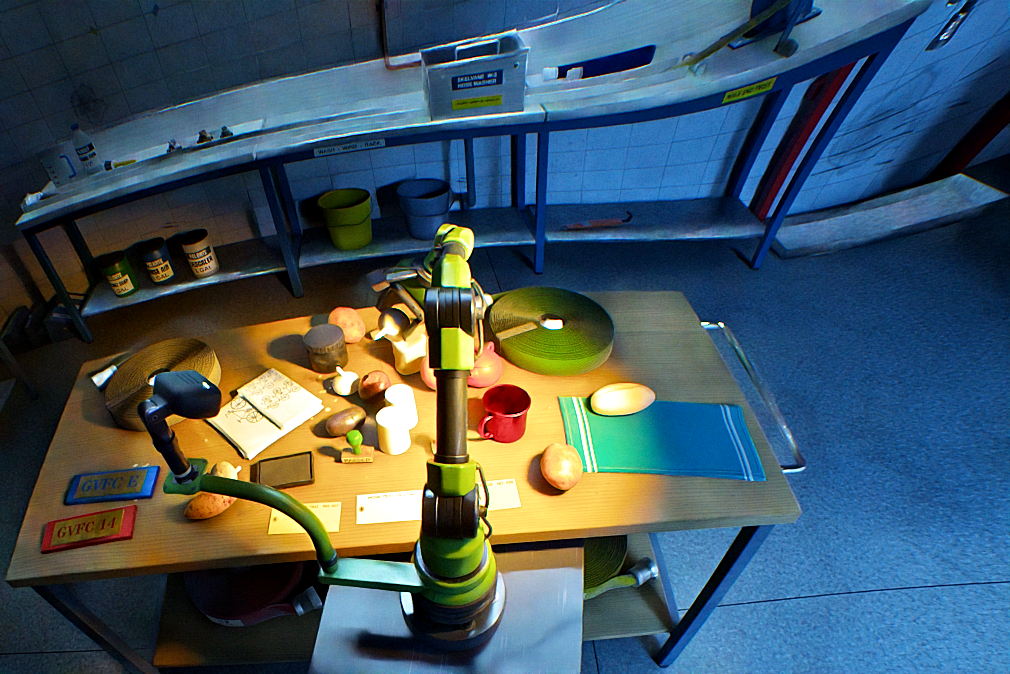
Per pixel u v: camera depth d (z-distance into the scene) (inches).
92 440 52.25
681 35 78.73
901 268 86.93
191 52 82.13
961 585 58.67
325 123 80.98
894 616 58.44
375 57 82.84
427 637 38.26
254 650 66.07
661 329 46.37
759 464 37.61
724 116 87.57
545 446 42.08
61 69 83.69
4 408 113.60
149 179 85.54
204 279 108.60
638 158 94.38
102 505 47.69
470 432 43.99
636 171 96.60
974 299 80.16
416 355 46.67
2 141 93.00
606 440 41.23
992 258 83.70
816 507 67.67
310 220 112.81
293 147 81.58
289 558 42.39
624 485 39.17
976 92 88.33
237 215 111.45
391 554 43.46
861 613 59.51
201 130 89.04
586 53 80.43
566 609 38.73
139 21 78.56
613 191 100.89
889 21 67.17
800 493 69.22
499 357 47.58
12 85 85.50
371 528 41.34
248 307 111.84
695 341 45.00
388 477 43.27
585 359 43.59
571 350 44.20
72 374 113.45
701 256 98.45
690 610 52.90
